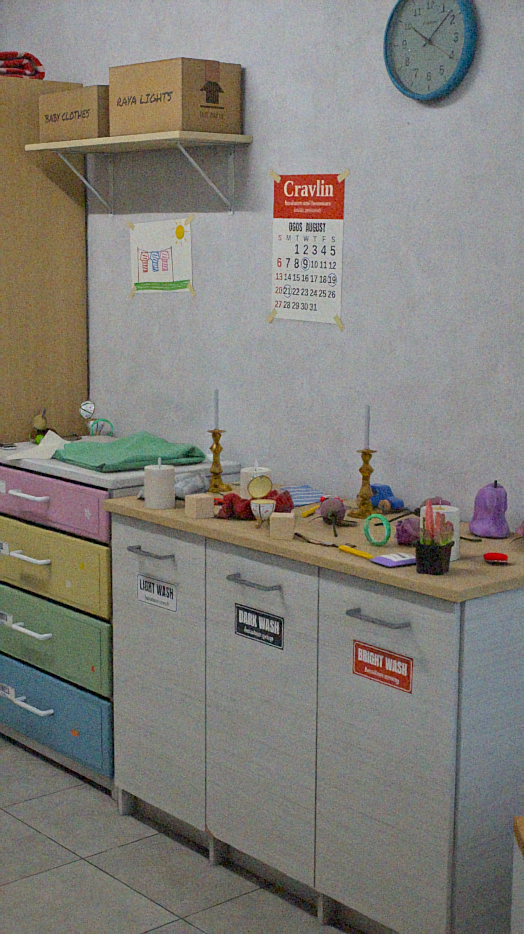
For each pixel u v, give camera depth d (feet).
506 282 10.302
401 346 11.183
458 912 9.141
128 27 13.521
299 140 11.843
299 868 10.218
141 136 12.177
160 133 11.966
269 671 10.249
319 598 9.743
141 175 13.607
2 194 13.701
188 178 13.050
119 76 12.396
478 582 8.874
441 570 9.050
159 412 13.783
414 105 10.812
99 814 12.132
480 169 10.380
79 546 12.320
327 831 9.935
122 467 12.223
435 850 9.127
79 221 14.313
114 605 11.734
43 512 12.712
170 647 11.176
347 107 11.369
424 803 9.160
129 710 11.724
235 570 10.433
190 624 10.937
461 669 8.865
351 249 11.502
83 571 12.295
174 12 12.955
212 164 12.760
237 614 10.467
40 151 13.715
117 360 14.245
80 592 12.371
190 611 10.920
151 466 11.325
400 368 11.216
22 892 10.675
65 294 14.318
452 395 10.821
